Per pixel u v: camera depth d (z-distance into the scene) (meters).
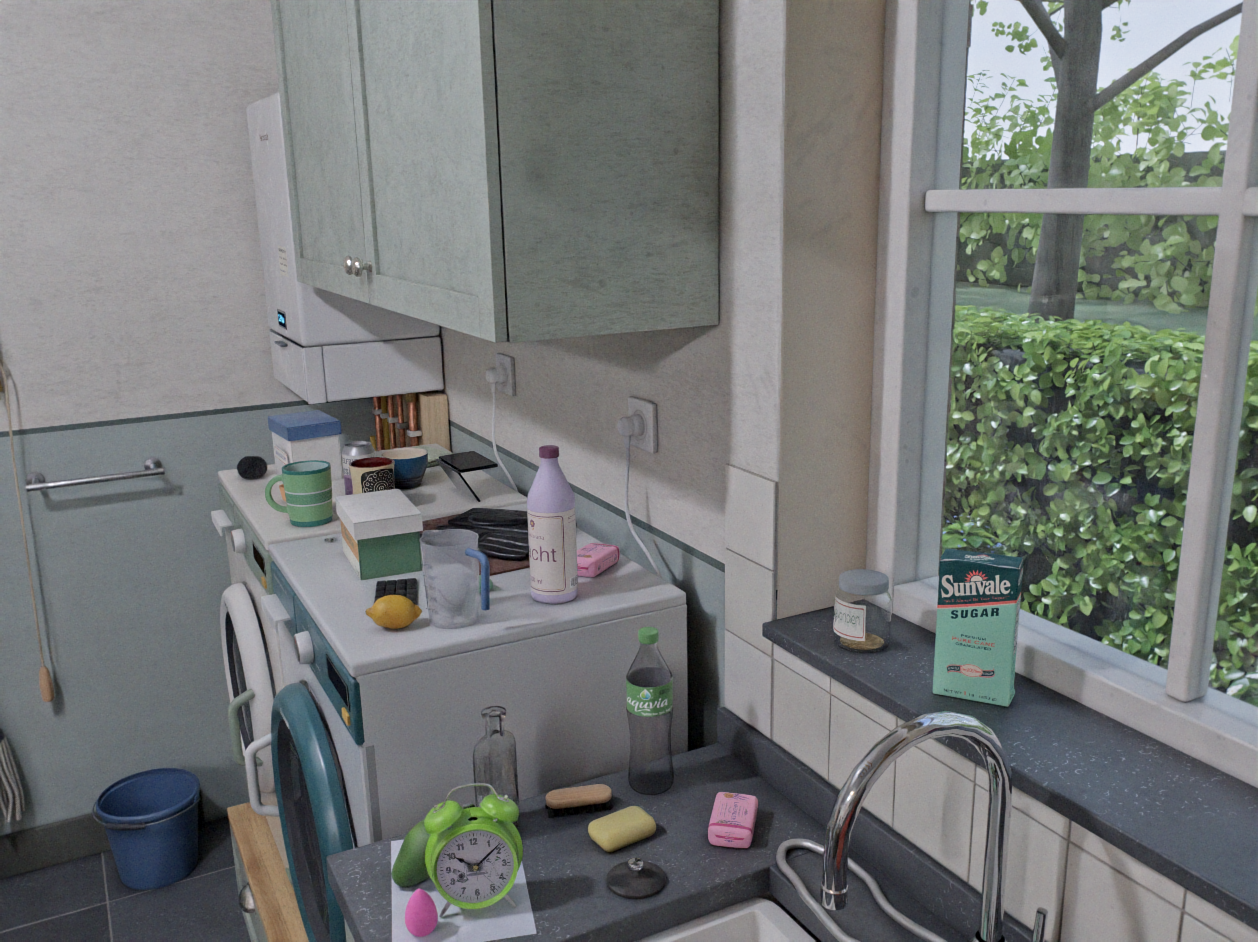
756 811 1.512
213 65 2.805
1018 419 4.159
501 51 1.364
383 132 1.786
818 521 1.578
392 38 1.678
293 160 2.401
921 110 1.429
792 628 1.544
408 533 1.792
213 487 3.030
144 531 2.970
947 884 1.298
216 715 3.171
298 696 1.751
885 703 1.343
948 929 1.300
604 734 1.681
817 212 1.462
